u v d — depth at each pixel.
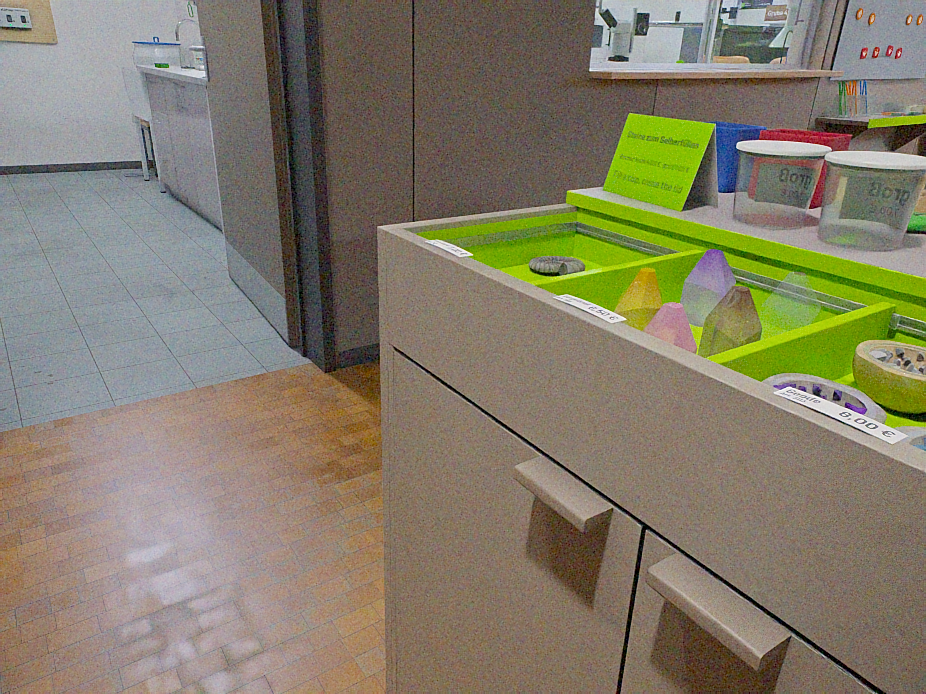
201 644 1.367
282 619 1.429
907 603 0.377
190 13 5.509
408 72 2.291
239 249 3.158
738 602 0.466
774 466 0.426
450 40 2.337
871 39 3.668
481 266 0.667
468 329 0.685
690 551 0.499
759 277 0.737
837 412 0.407
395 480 0.909
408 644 0.986
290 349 2.688
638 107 2.930
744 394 0.433
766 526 0.440
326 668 1.321
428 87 2.351
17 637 1.379
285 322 2.677
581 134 2.805
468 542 0.775
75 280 3.370
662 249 0.836
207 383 2.401
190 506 1.766
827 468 0.398
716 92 3.170
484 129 2.535
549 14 2.522
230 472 1.908
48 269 3.513
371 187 2.360
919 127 4.063
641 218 0.851
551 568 0.649
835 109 3.741
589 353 0.544
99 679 1.292
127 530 1.676
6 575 1.533
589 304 0.569
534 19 2.494
